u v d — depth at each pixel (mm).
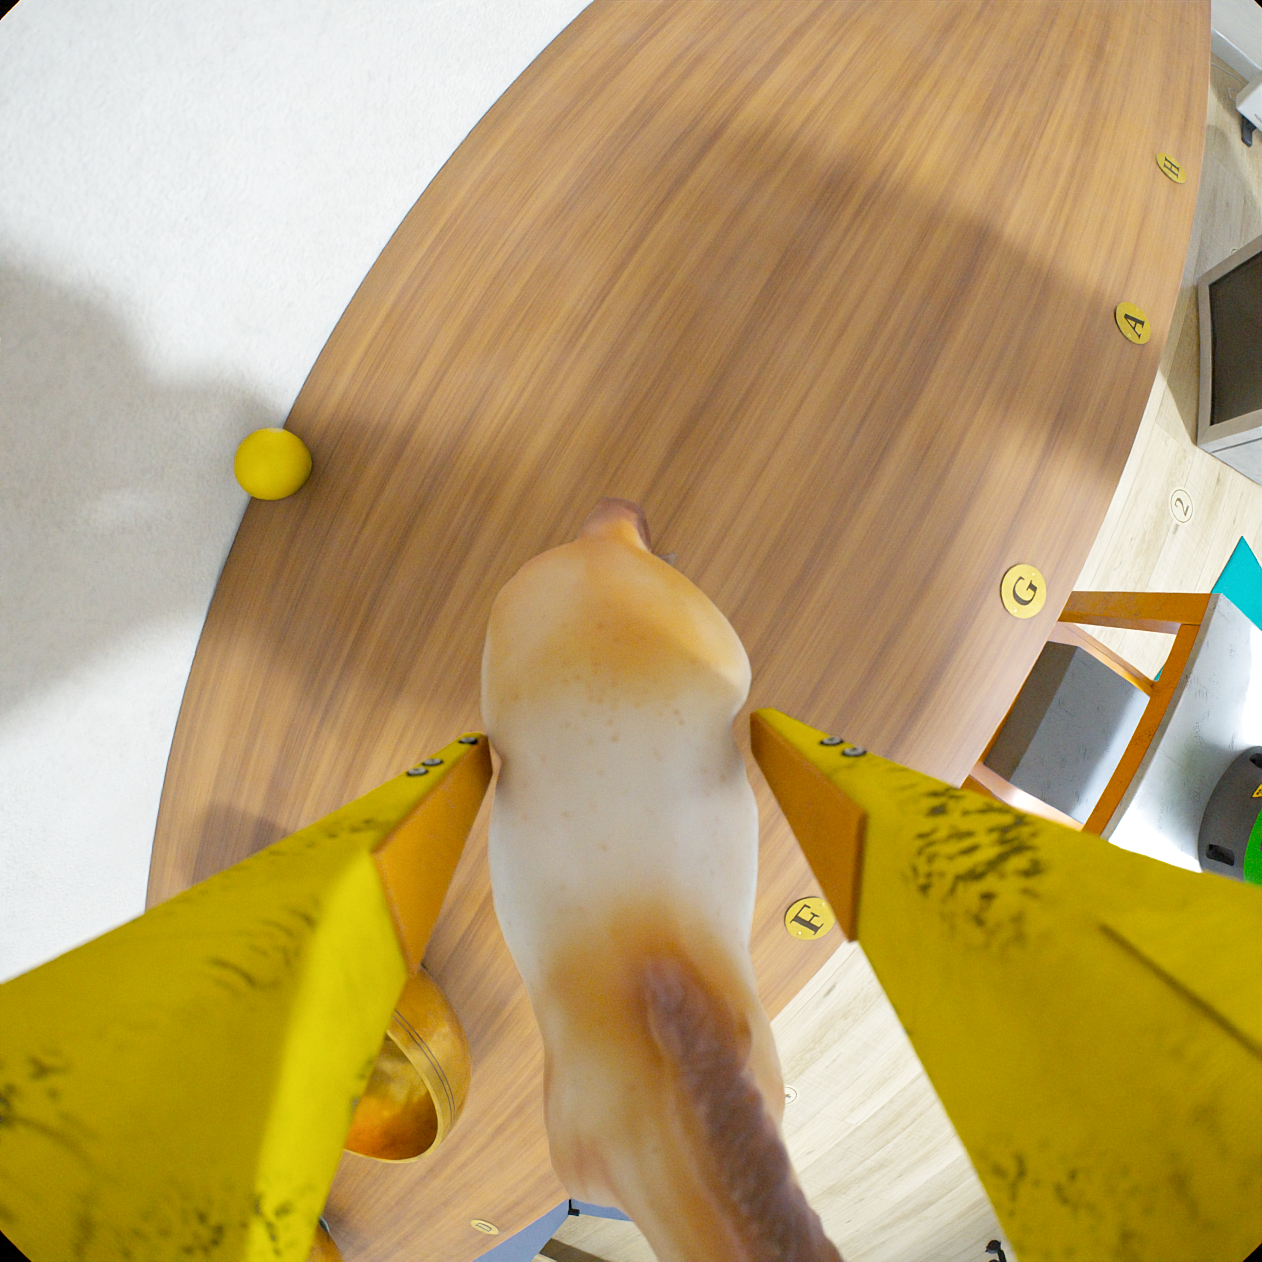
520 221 311
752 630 306
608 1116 59
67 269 150
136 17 92
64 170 117
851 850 57
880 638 296
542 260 311
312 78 192
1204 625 393
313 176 243
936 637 291
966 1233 1078
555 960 78
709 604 111
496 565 325
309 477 342
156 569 303
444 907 346
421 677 337
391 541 335
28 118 85
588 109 299
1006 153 258
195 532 323
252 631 357
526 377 316
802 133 280
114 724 315
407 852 61
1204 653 386
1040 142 252
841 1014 1108
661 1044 62
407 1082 331
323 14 164
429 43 231
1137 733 440
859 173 277
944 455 284
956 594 288
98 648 278
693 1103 54
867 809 56
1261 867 302
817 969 311
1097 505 270
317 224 270
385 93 238
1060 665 731
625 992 69
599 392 311
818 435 294
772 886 312
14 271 125
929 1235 1099
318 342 335
